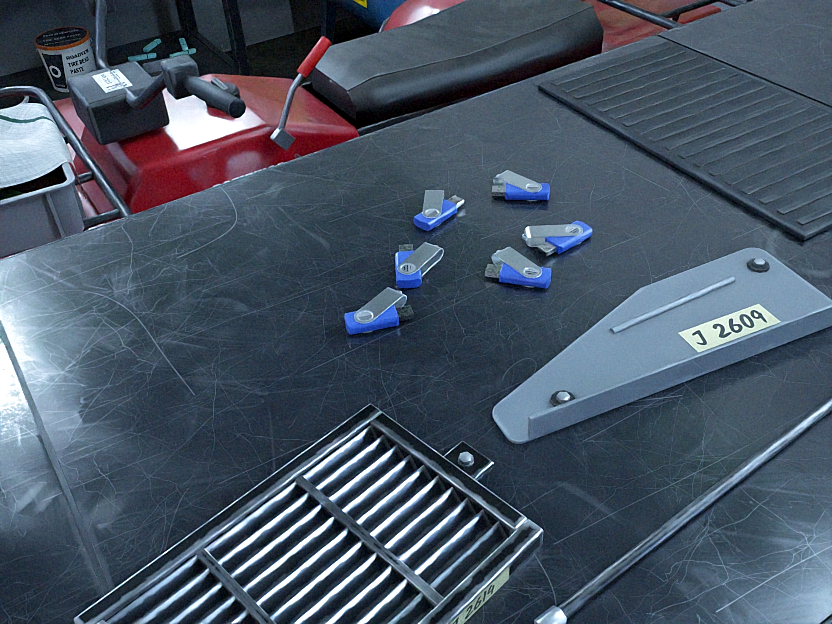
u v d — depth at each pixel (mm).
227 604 467
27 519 532
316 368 624
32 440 583
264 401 601
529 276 679
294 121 1669
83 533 524
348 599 473
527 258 716
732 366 605
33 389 622
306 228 767
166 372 629
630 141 859
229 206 802
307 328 660
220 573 480
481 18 1968
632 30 2102
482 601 467
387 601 464
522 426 567
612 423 569
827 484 522
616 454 548
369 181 825
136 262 739
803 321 612
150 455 567
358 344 642
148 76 1575
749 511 510
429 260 719
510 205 780
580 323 648
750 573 478
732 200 768
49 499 543
